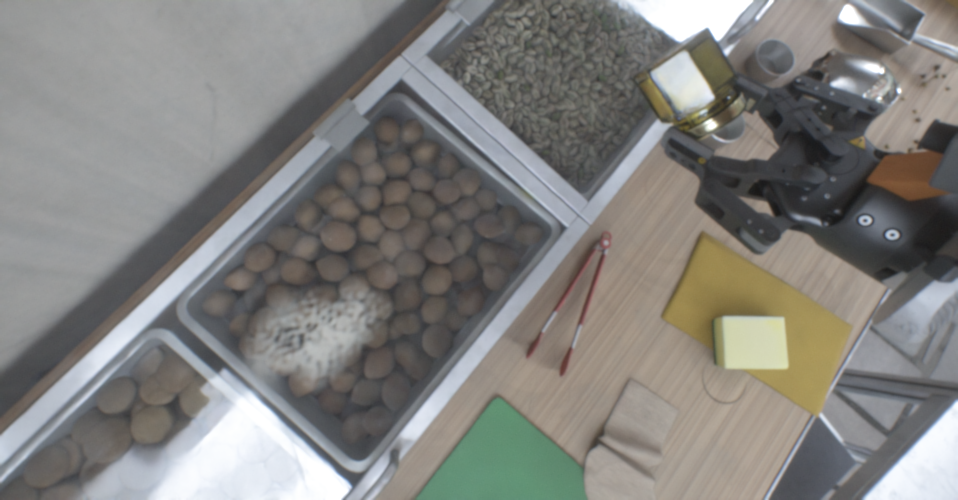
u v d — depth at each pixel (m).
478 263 0.551
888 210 0.273
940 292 0.239
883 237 0.277
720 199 0.311
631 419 0.630
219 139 0.445
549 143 0.568
